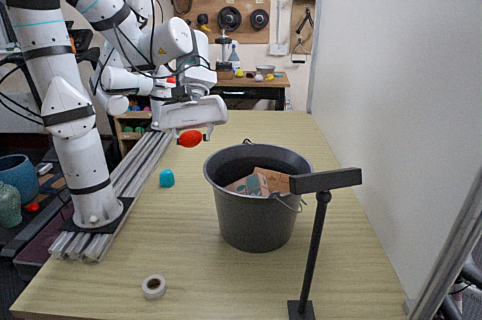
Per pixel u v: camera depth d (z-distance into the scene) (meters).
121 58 0.785
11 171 1.730
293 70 2.517
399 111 0.742
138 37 0.752
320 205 0.477
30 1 0.509
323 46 1.575
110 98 1.070
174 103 0.812
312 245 0.523
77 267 0.749
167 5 2.315
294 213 0.788
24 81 2.702
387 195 0.804
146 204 1.013
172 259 0.786
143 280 0.719
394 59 0.766
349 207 0.999
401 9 0.719
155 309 0.645
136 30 0.740
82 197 0.792
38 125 2.851
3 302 1.377
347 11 1.157
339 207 1.000
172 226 0.911
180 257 0.794
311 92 1.866
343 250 0.815
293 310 0.634
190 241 0.851
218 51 2.478
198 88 0.784
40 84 0.589
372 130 0.920
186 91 0.712
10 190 1.628
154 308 0.648
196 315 0.634
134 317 0.625
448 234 0.495
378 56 0.869
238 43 2.435
